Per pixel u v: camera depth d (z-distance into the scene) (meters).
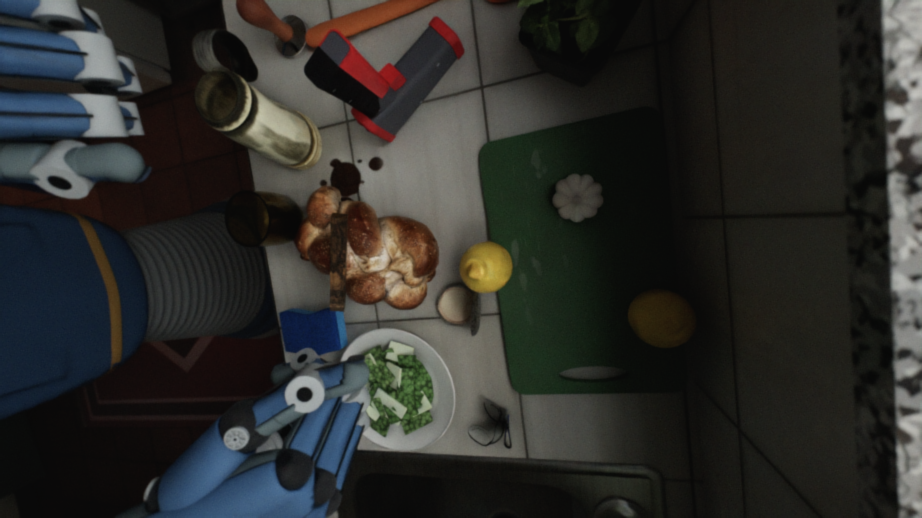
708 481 0.421
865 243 0.157
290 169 0.550
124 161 0.240
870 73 0.146
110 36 1.327
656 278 0.416
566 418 0.475
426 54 0.420
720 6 0.283
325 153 0.530
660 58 0.399
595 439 0.468
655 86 0.403
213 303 1.130
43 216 0.806
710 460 0.408
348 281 0.481
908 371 0.149
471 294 0.485
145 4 1.353
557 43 0.331
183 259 1.057
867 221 0.155
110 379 1.937
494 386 0.498
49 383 0.785
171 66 1.577
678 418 0.437
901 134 0.141
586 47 0.324
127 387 1.906
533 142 0.436
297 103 0.533
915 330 0.147
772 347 0.265
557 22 0.335
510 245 0.459
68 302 0.797
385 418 0.526
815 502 0.236
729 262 0.314
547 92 0.435
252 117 0.404
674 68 0.386
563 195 0.404
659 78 0.402
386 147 0.502
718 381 0.363
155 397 1.854
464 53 0.457
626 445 0.458
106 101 0.247
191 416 1.796
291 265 0.570
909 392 0.150
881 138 0.145
